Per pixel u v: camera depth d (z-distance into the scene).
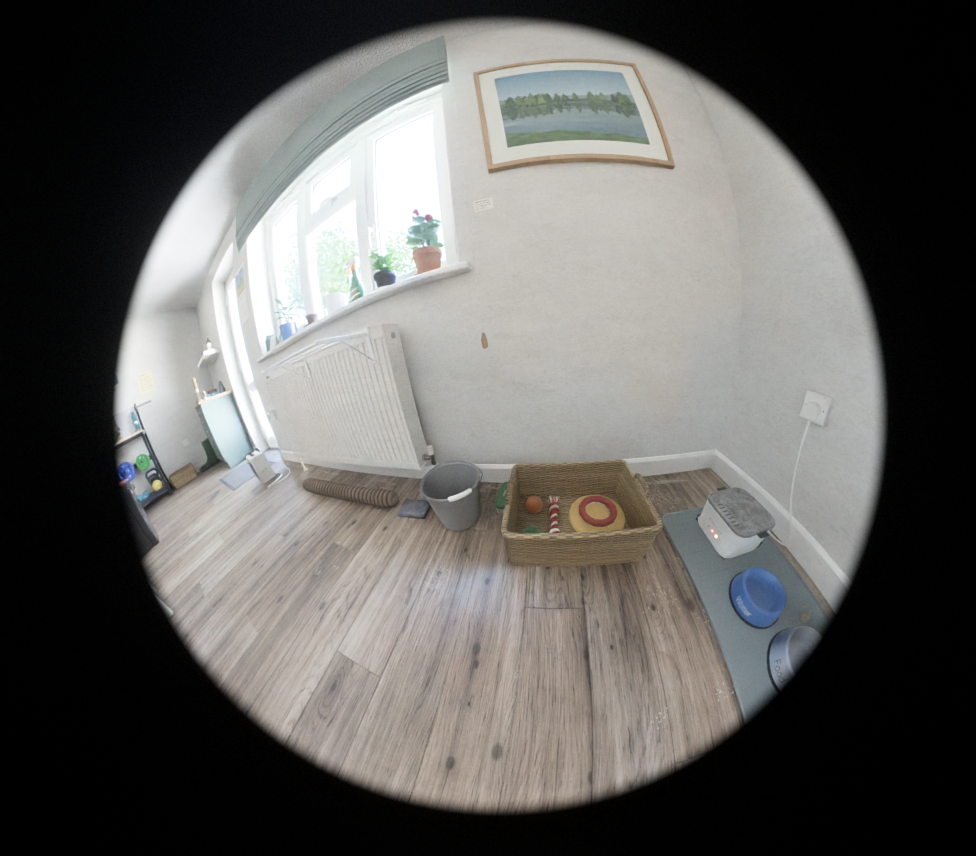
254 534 0.558
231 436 1.255
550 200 0.480
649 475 0.774
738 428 0.546
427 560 0.563
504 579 0.490
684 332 0.554
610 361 0.653
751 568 0.251
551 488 0.760
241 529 0.562
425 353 0.759
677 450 0.721
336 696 0.163
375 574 0.502
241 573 0.361
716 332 0.519
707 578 0.322
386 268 0.674
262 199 0.447
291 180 0.427
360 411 0.766
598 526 0.567
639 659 0.230
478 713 0.188
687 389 0.624
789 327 0.274
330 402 0.782
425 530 0.684
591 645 0.291
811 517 0.193
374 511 0.783
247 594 0.301
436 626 0.369
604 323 0.610
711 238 0.394
